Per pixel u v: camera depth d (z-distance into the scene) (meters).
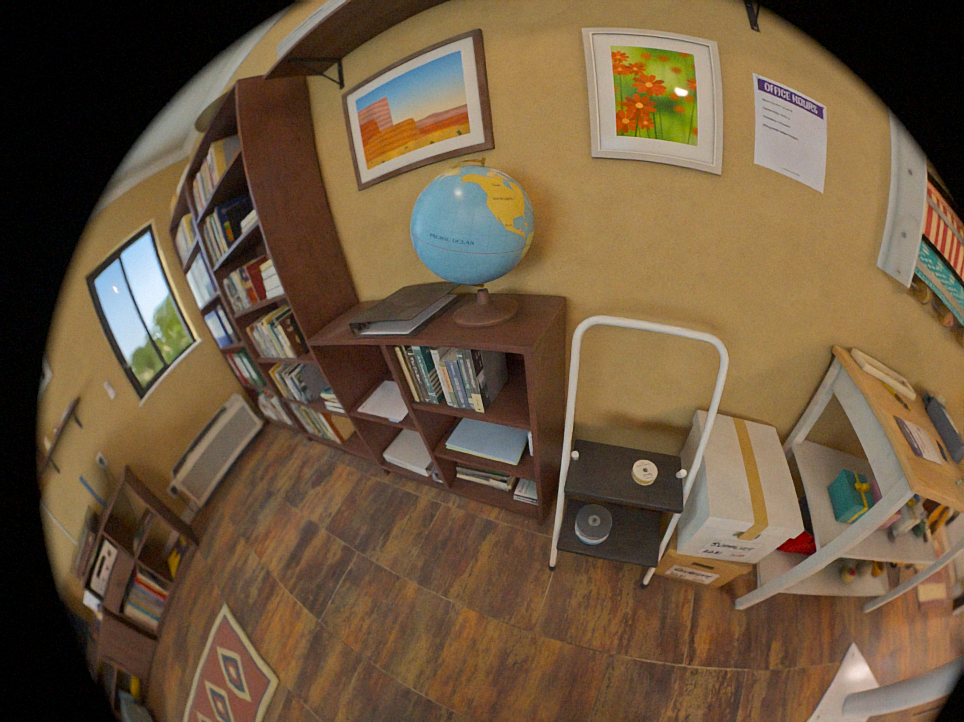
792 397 0.712
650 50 0.182
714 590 0.929
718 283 0.601
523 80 0.340
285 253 0.642
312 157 0.522
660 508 0.738
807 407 0.702
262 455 1.686
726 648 0.762
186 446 1.221
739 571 0.764
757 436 0.767
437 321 0.747
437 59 0.280
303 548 1.177
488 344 0.624
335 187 0.659
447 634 0.931
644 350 0.849
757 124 0.232
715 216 0.477
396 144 0.520
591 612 0.957
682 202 0.489
